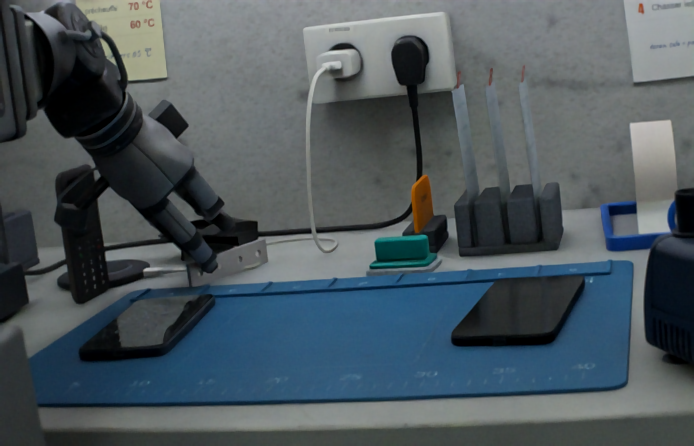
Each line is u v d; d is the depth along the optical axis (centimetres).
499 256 106.0
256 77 128.5
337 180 128.7
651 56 117.6
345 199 128.9
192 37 129.3
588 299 87.3
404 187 127.0
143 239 135.8
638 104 119.2
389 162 126.9
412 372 75.9
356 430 68.5
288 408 72.8
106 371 84.1
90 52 91.1
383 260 105.3
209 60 129.4
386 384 74.2
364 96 121.9
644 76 118.2
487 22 121.2
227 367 81.8
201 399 75.5
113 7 130.5
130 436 72.3
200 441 71.2
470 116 123.7
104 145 96.4
